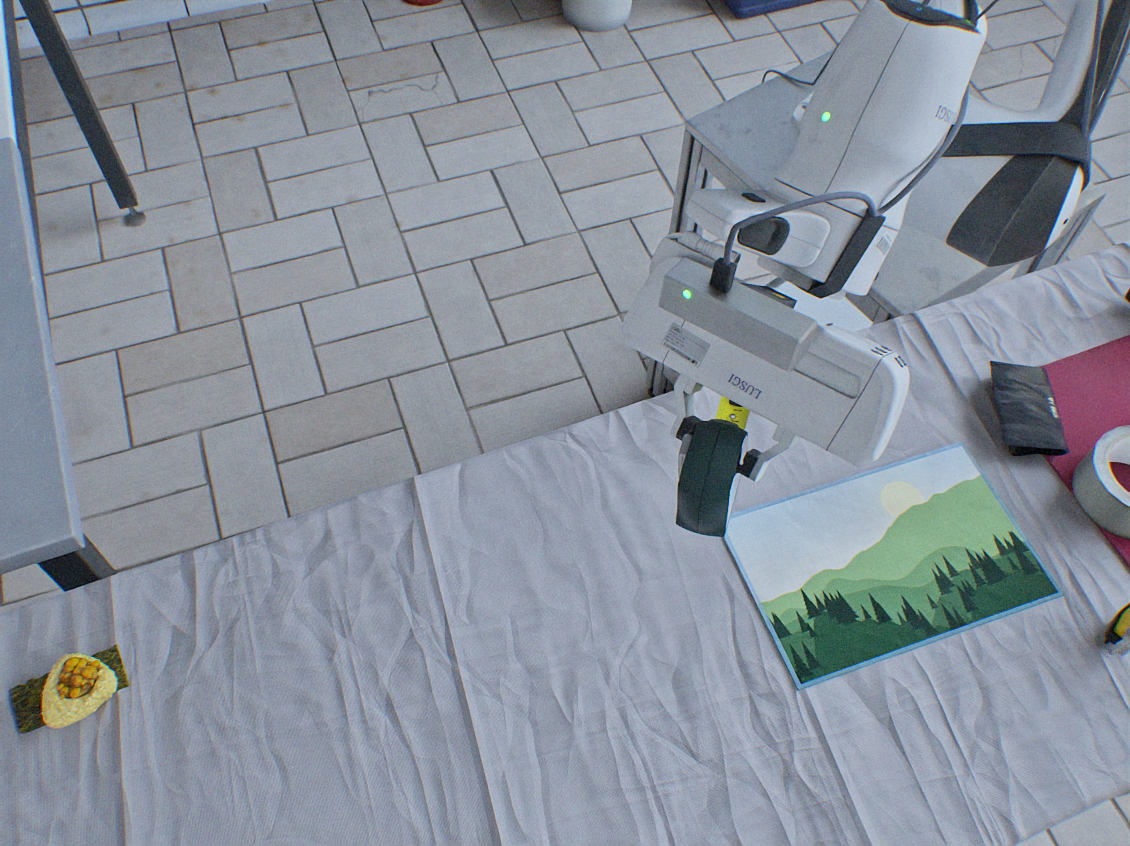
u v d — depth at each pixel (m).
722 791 0.848
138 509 1.843
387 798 0.839
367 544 0.964
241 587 0.937
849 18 2.687
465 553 0.962
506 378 2.021
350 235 2.223
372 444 1.930
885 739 0.874
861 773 0.858
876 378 0.644
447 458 1.916
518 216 2.265
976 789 0.851
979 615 0.937
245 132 2.395
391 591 0.939
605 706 0.885
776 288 1.837
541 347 2.065
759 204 0.633
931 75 0.598
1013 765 0.863
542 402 1.991
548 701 0.886
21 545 0.927
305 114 2.434
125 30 2.593
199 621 0.919
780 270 0.656
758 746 0.869
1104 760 0.865
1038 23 2.693
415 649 0.909
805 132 0.642
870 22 0.610
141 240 2.201
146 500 1.855
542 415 1.974
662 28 2.646
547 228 2.246
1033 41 2.653
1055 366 1.095
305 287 2.138
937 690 0.899
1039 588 0.953
